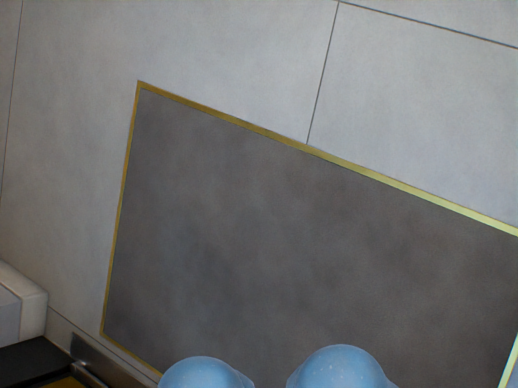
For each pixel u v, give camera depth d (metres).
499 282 1.161
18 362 1.807
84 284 1.812
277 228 1.421
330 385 0.140
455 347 1.221
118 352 1.764
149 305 1.669
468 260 1.190
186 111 1.530
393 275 1.278
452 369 1.228
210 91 1.489
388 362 1.304
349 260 1.330
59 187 1.828
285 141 1.387
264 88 1.406
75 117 1.758
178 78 1.538
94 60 1.693
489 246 1.165
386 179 1.266
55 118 1.806
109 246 1.736
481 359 1.194
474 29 1.142
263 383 1.489
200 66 1.498
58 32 1.763
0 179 1.987
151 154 1.607
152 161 1.608
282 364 1.453
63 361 1.855
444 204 1.205
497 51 1.123
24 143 1.898
